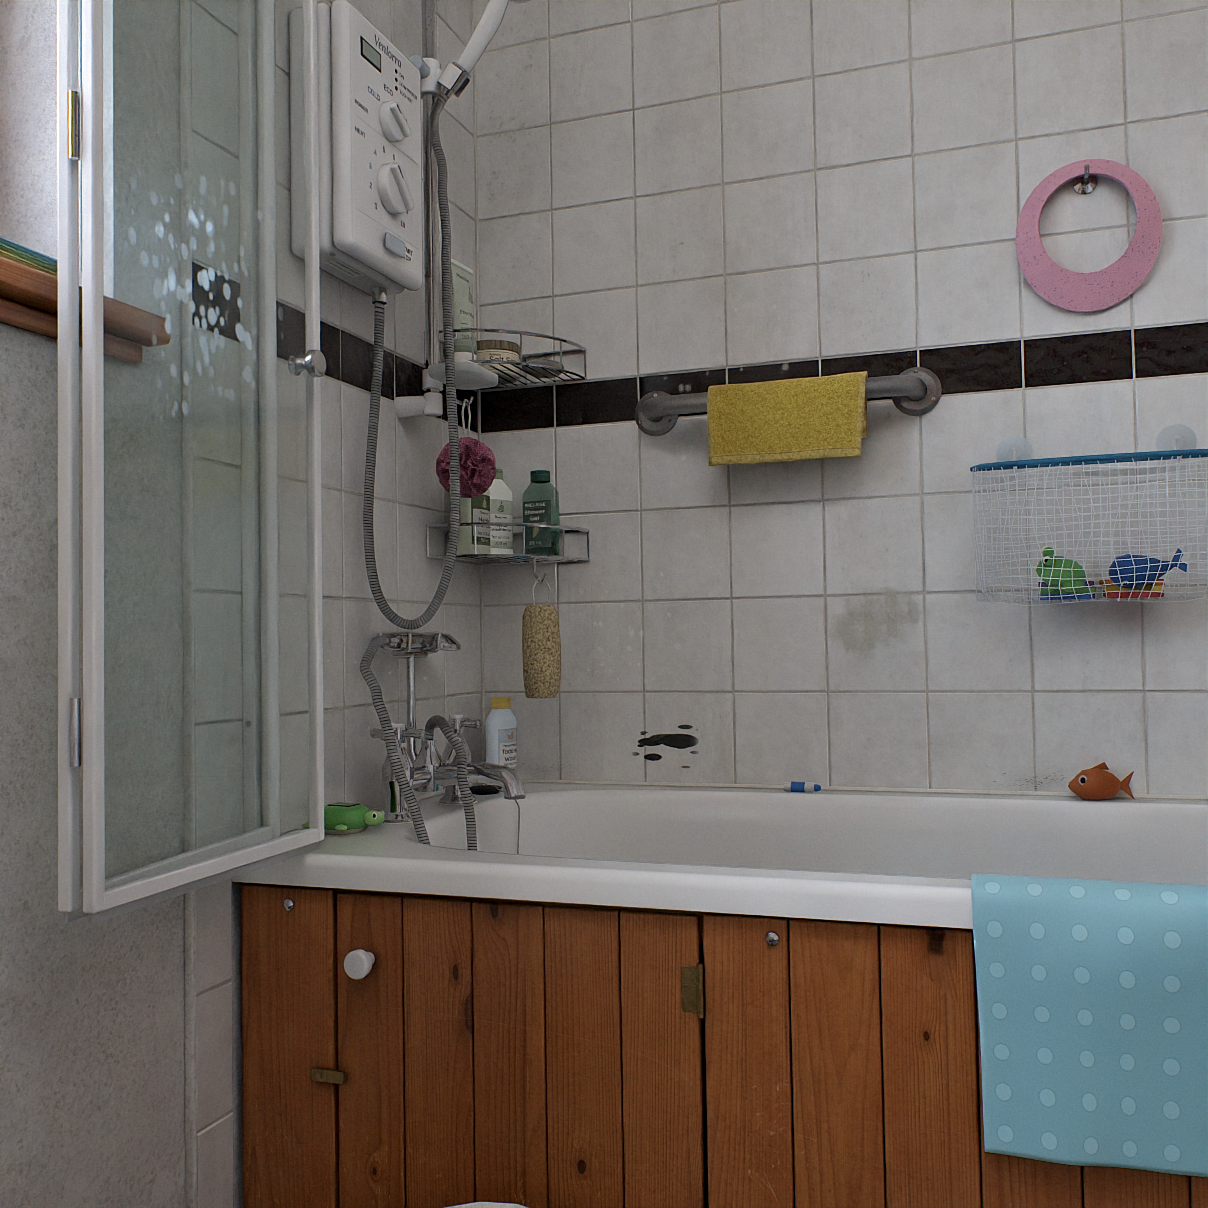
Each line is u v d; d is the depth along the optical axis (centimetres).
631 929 120.2
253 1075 135.1
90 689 100.3
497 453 201.3
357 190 148.4
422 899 128.4
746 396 178.6
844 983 112.8
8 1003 106.0
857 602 180.1
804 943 114.2
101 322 102.2
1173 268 166.3
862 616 179.7
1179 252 166.1
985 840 166.6
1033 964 105.6
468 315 186.5
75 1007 113.6
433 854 131.7
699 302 189.8
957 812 168.4
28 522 109.7
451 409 164.6
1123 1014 102.7
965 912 108.3
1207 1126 100.7
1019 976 106.1
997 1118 106.8
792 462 184.0
